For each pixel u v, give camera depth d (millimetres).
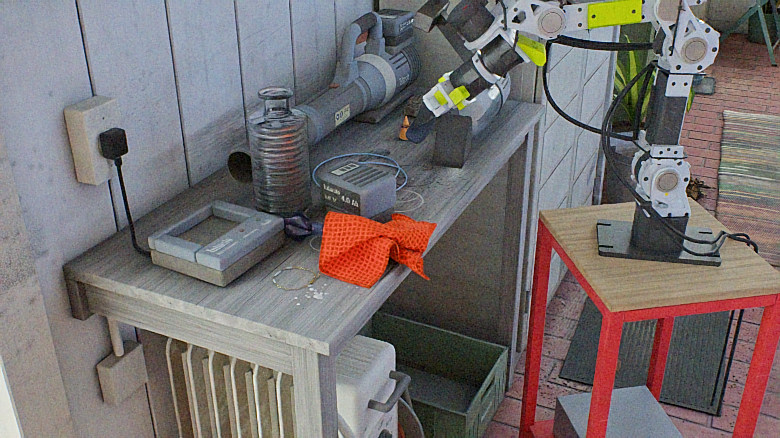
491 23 1266
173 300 1128
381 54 1752
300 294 1133
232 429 1440
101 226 1268
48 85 1120
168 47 1328
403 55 1804
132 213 1328
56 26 1113
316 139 1500
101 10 1181
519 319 2163
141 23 1261
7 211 1068
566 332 2416
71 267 1201
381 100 1727
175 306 1132
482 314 2205
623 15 1251
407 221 1271
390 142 1634
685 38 1268
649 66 1354
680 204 1436
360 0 1904
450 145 1517
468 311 2221
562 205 2315
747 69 4744
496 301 2166
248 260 1176
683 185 1389
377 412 1308
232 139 1543
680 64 1295
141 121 1304
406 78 1800
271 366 1117
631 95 3234
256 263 1197
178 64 1359
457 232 2127
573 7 1248
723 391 1649
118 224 1306
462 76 1321
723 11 5464
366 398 1251
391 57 1760
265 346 1105
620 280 1373
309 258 1222
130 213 1323
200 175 1474
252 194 1421
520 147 1849
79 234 1229
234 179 1368
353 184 1274
